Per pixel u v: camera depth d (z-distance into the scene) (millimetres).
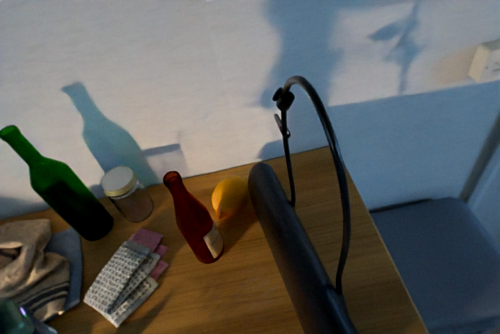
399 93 702
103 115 648
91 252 700
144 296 603
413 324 494
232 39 570
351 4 553
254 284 584
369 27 586
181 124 688
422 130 793
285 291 565
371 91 689
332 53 614
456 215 919
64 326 597
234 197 651
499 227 1219
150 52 568
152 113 659
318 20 565
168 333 553
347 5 553
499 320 825
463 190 1005
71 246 715
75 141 684
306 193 699
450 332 856
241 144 750
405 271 840
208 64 598
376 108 724
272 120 711
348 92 683
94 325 587
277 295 563
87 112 638
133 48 559
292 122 722
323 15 560
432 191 987
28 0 487
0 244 708
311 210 668
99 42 545
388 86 685
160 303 592
